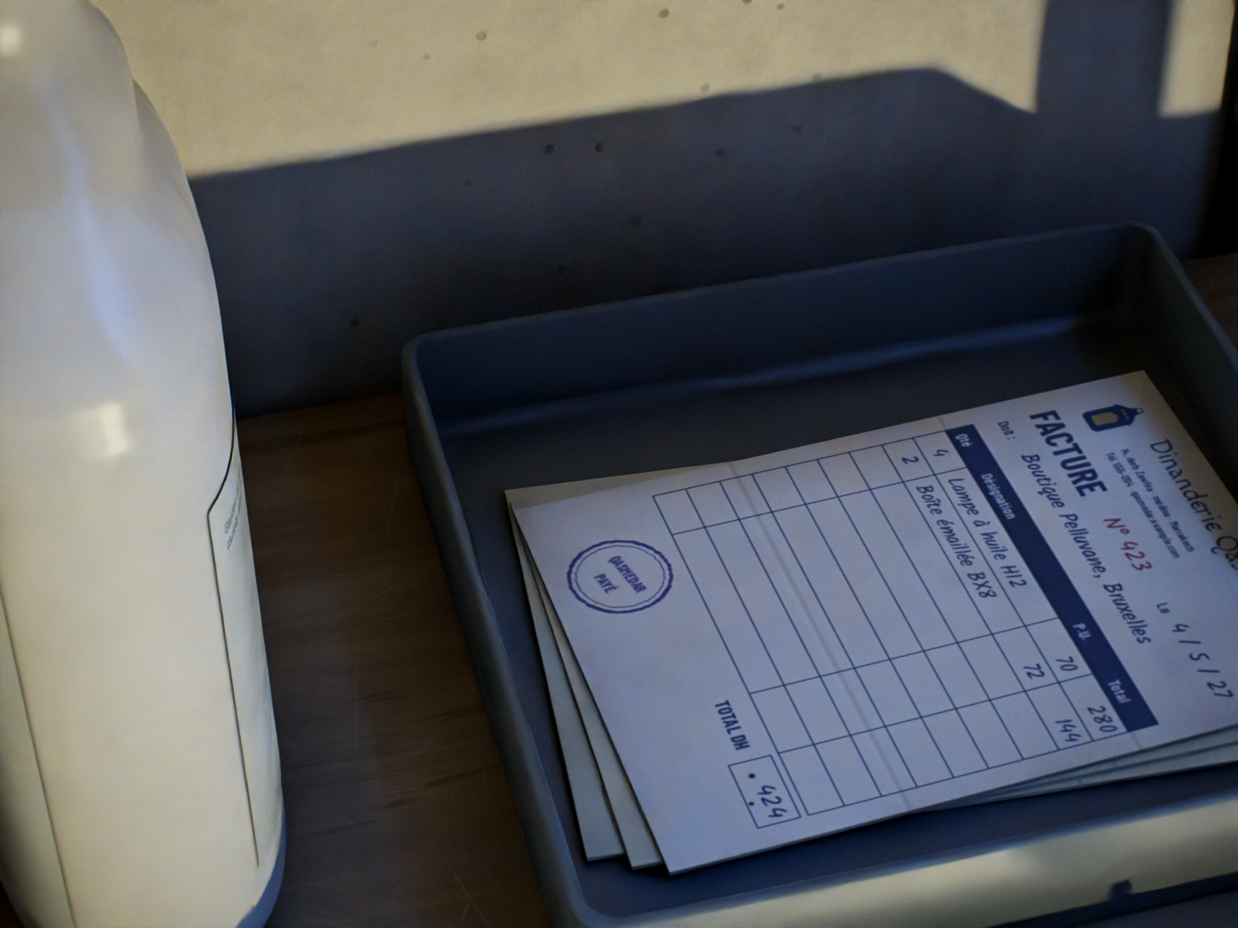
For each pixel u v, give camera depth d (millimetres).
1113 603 587
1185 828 519
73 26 437
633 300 627
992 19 633
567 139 625
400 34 597
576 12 604
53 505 439
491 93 612
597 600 589
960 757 556
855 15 623
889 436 627
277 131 605
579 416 639
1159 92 658
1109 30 643
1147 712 564
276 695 580
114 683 467
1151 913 536
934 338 654
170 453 444
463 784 562
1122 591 590
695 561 598
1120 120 661
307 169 613
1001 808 552
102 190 436
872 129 645
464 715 576
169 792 487
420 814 556
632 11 608
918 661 576
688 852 539
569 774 557
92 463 436
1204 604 587
